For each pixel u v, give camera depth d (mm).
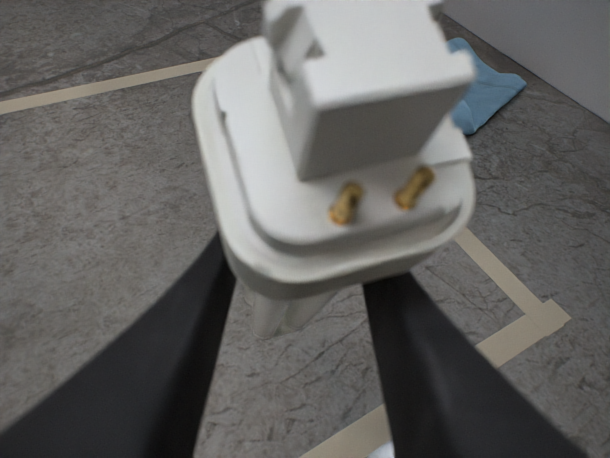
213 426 254
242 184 52
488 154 431
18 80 432
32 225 328
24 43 471
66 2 531
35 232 325
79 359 271
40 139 385
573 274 348
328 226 51
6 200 340
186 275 70
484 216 378
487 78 505
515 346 304
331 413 265
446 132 57
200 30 523
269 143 53
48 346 274
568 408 281
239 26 538
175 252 325
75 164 370
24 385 259
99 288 301
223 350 282
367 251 57
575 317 324
